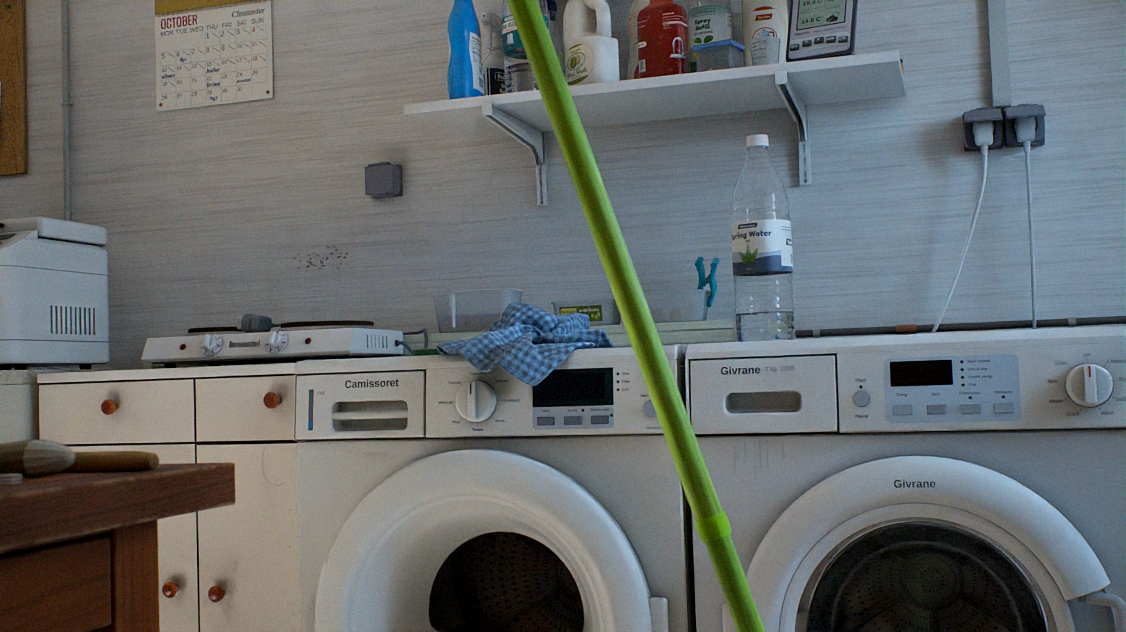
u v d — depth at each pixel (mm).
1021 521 1508
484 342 1783
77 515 815
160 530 2261
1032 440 1550
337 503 1845
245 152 2698
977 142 2168
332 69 2639
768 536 1617
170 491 915
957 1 2248
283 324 2333
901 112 2271
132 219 2782
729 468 1666
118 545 921
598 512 1686
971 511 1529
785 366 1645
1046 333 1555
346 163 2620
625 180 2429
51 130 2860
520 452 1759
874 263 2276
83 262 2537
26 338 2371
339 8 2640
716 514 910
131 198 2785
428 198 2559
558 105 924
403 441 1816
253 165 2690
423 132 2568
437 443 1799
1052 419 1535
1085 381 1505
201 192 2728
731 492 1664
